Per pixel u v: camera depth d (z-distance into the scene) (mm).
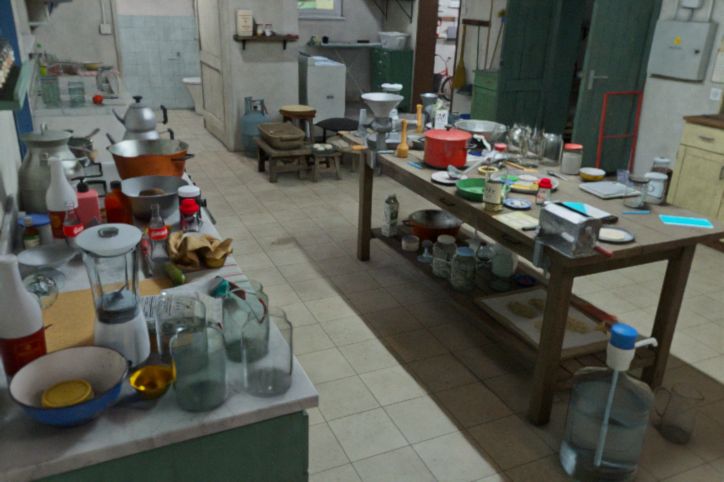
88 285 1672
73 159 1985
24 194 2003
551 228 2262
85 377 1244
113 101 4182
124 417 1175
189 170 5767
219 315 1425
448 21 9745
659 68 4946
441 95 9047
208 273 1758
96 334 1270
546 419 2524
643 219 2503
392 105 3229
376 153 3376
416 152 3417
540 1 5827
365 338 3101
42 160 1943
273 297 3475
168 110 8399
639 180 2598
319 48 9029
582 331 2784
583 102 5030
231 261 1842
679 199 4517
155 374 1266
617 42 4958
